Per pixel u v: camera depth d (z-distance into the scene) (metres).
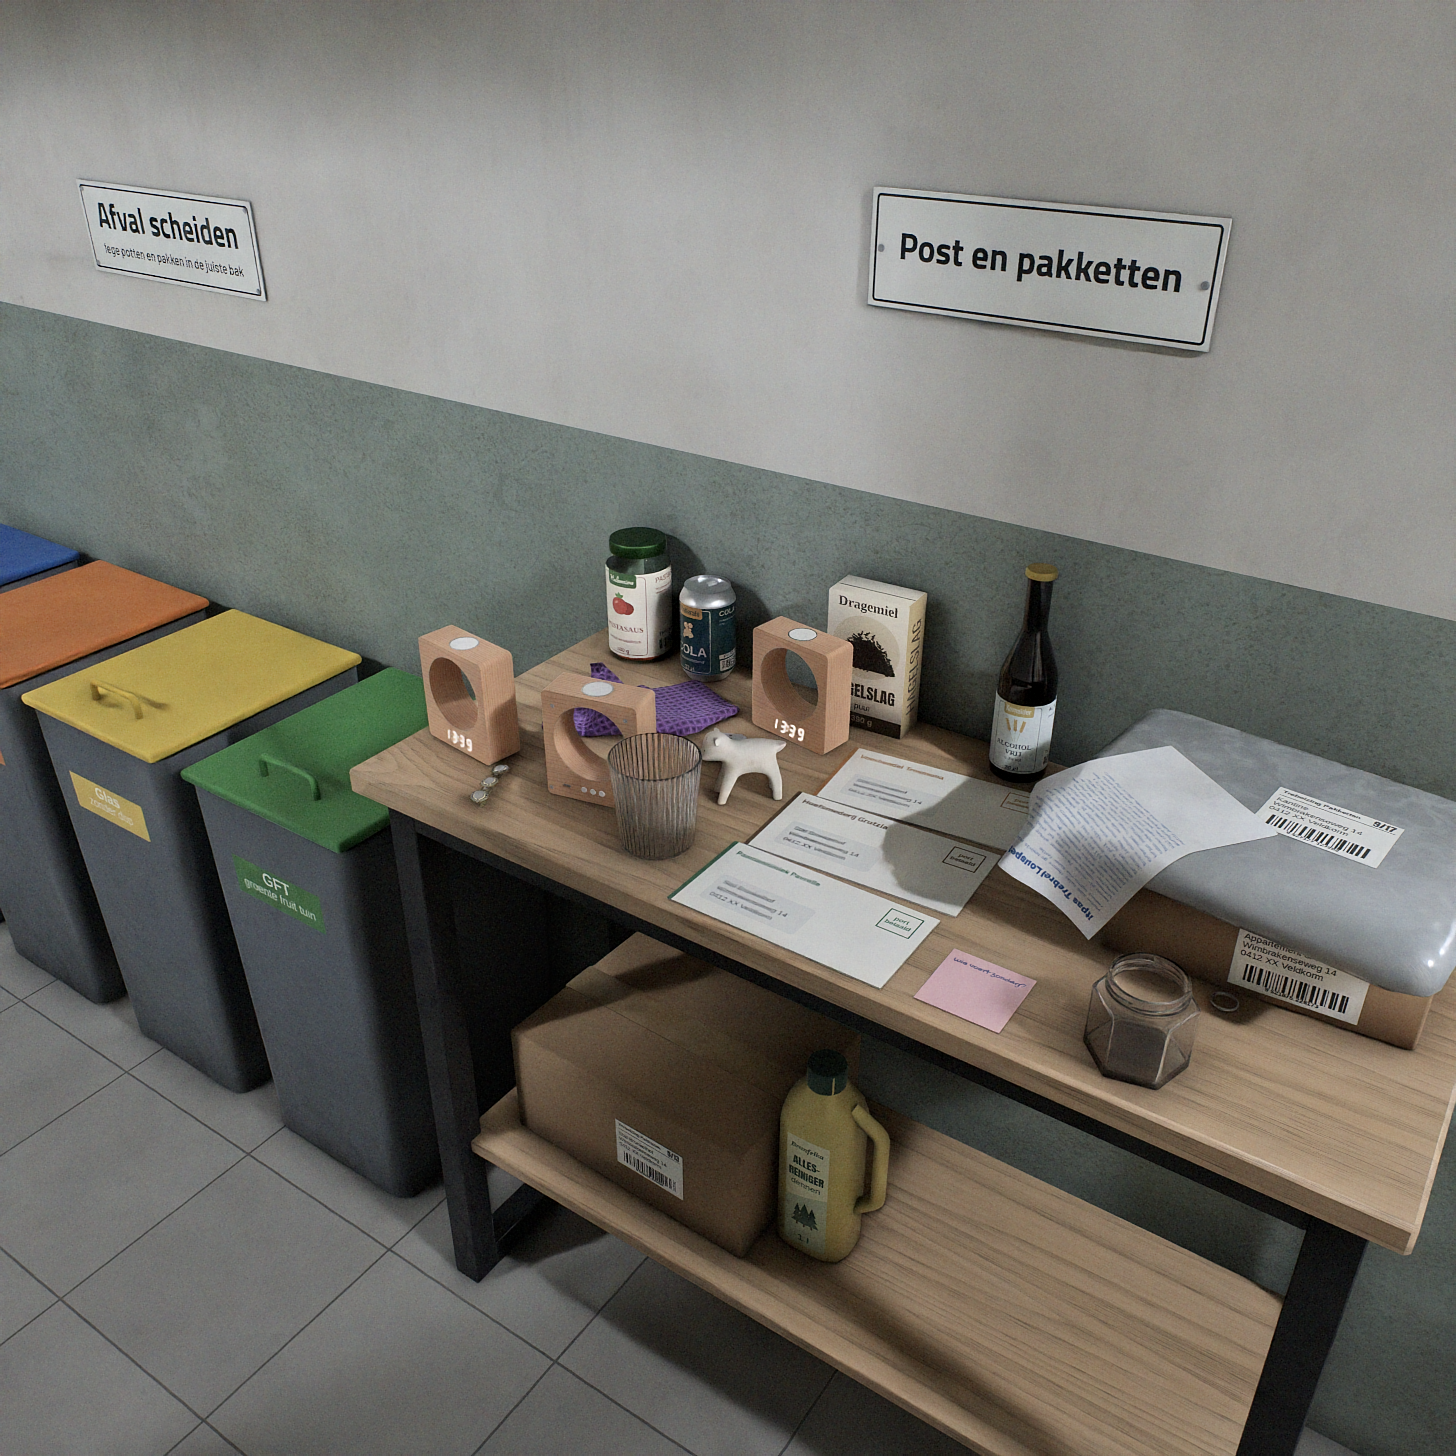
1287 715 1.254
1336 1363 1.539
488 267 1.590
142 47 1.778
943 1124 1.749
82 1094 2.075
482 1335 1.709
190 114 1.778
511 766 1.402
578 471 1.643
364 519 1.920
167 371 2.046
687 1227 1.554
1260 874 1.007
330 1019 1.773
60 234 2.058
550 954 2.101
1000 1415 1.352
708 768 1.400
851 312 1.341
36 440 2.353
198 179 1.822
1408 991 0.937
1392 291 1.061
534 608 1.791
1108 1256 1.521
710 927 1.170
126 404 2.146
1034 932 1.160
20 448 2.397
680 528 1.586
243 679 1.925
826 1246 1.496
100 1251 1.820
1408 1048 1.031
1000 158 1.194
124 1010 2.244
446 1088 1.607
